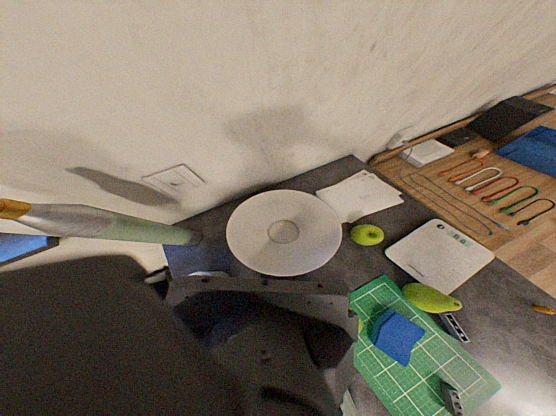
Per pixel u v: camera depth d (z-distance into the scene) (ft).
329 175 1.812
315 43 0.702
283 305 0.311
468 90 1.723
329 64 0.815
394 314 1.093
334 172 1.827
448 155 2.370
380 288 1.243
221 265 1.423
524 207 1.903
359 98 1.132
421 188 2.139
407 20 0.777
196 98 0.703
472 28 0.987
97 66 0.505
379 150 2.259
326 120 1.199
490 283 1.213
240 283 0.313
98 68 0.509
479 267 1.220
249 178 1.489
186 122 0.779
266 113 0.923
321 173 1.834
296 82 0.828
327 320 0.315
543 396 0.932
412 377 1.001
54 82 0.498
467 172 2.187
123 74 0.544
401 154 2.368
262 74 0.726
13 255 1.032
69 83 0.512
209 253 1.483
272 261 1.268
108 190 0.951
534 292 1.167
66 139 0.642
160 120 0.723
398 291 1.225
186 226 1.635
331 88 0.954
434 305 0.981
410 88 1.271
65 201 0.897
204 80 0.655
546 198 1.947
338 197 1.635
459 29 0.953
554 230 3.976
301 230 1.468
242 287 0.294
